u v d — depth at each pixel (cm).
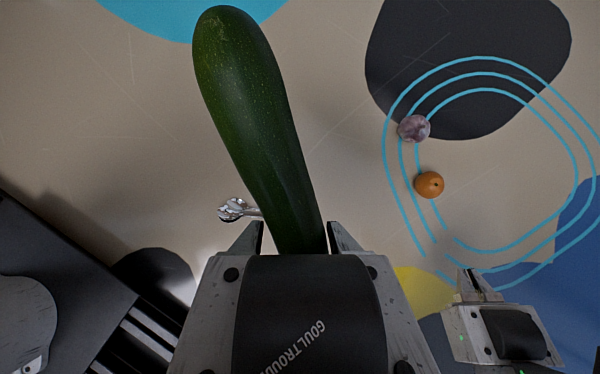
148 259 41.6
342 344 5.8
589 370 40.8
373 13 46.2
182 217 42.3
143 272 41.4
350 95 44.7
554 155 44.1
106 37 45.2
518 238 42.7
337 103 44.5
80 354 35.8
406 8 46.4
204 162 43.2
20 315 32.5
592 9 46.8
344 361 5.7
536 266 42.2
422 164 43.7
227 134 12.5
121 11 45.7
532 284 42.0
